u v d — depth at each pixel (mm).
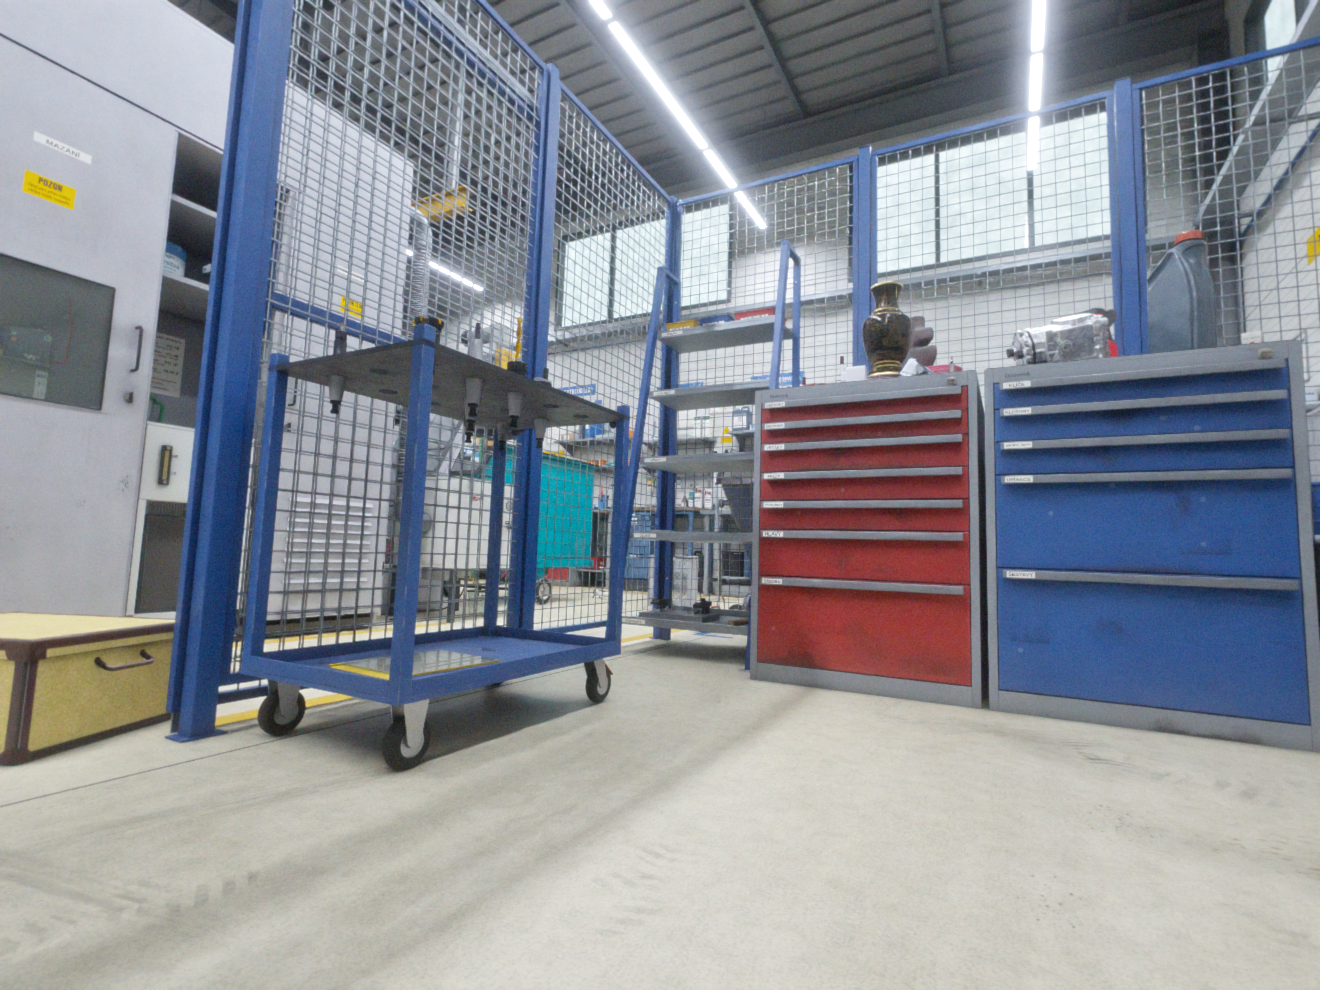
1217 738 1637
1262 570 1628
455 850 912
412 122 7300
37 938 684
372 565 3206
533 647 1831
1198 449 1713
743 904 795
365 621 3200
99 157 2268
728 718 1692
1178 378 1748
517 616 2291
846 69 6346
